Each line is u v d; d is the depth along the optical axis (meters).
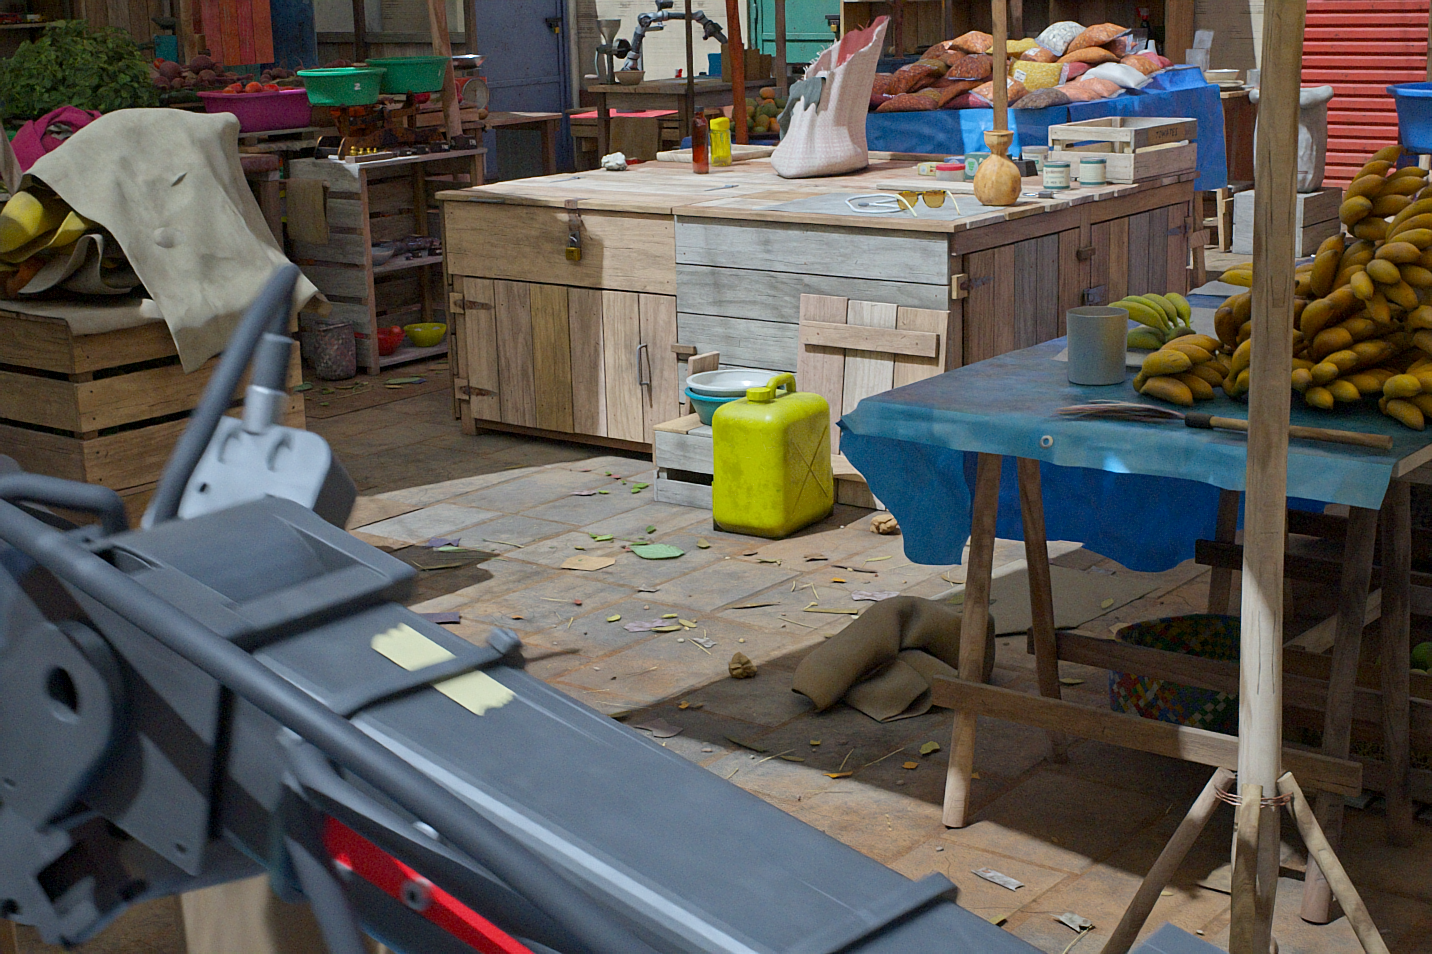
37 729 0.474
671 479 5.760
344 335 7.520
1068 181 6.026
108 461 4.378
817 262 5.663
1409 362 3.324
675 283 5.973
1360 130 11.574
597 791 0.420
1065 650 3.762
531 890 0.366
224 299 4.516
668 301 6.003
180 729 0.454
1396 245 3.161
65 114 6.970
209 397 0.532
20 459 4.480
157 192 4.502
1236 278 4.004
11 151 5.881
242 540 0.484
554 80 14.616
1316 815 3.182
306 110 7.749
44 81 7.440
